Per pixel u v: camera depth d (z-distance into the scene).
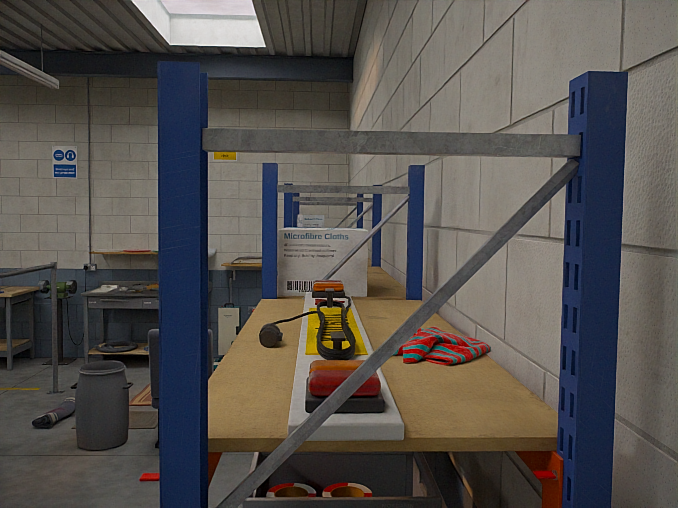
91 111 7.407
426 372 1.036
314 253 1.979
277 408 0.834
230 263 7.297
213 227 7.549
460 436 0.737
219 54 6.625
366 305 1.799
